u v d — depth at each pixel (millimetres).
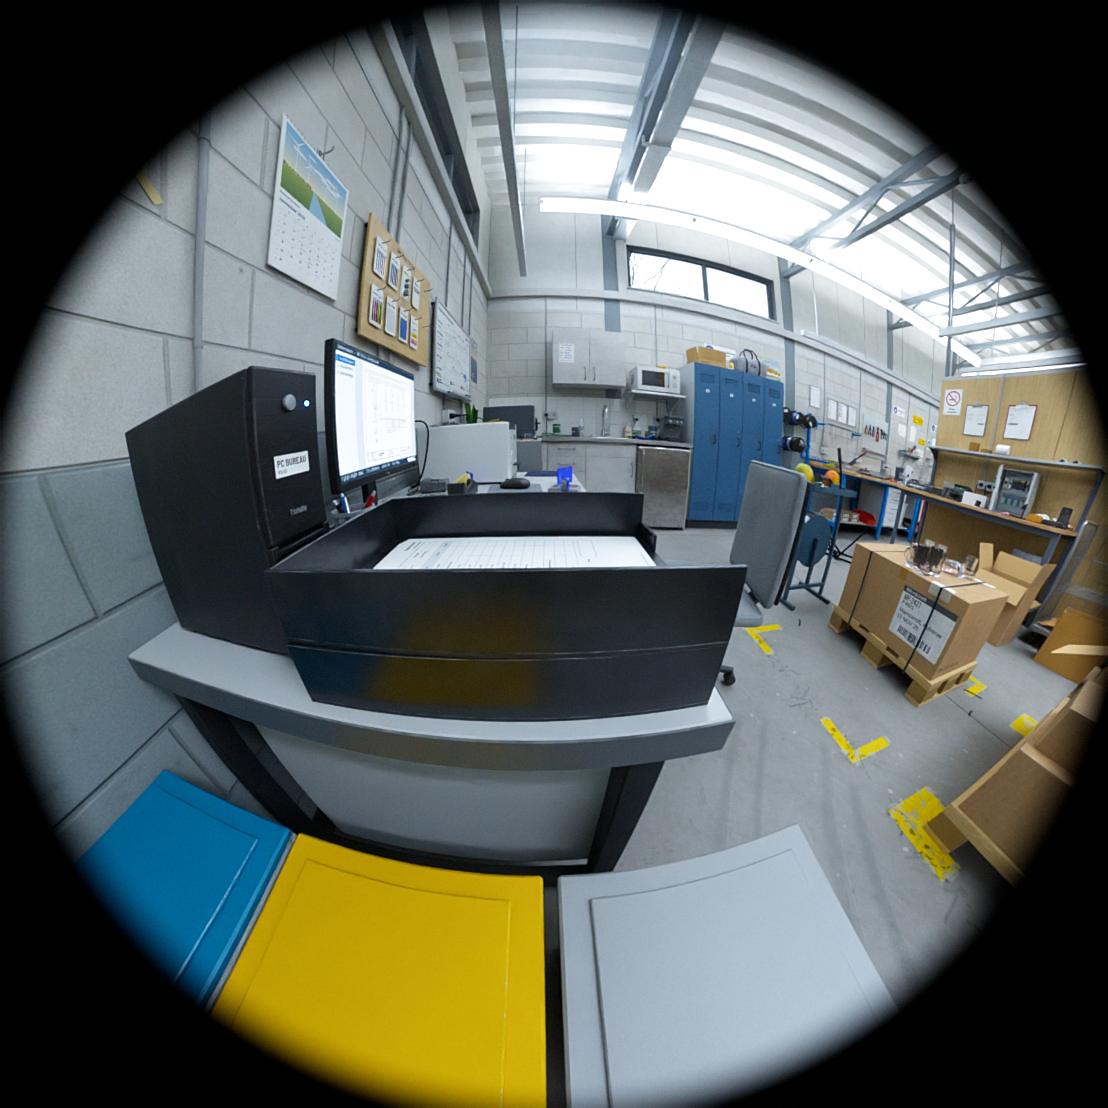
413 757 225
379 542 384
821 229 1742
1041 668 681
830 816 570
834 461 3614
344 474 579
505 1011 104
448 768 351
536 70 772
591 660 214
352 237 596
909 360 2857
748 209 1935
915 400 3112
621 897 198
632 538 422
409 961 130
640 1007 103
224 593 247
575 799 383
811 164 1092
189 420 177
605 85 889
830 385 3196
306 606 195
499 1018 98
